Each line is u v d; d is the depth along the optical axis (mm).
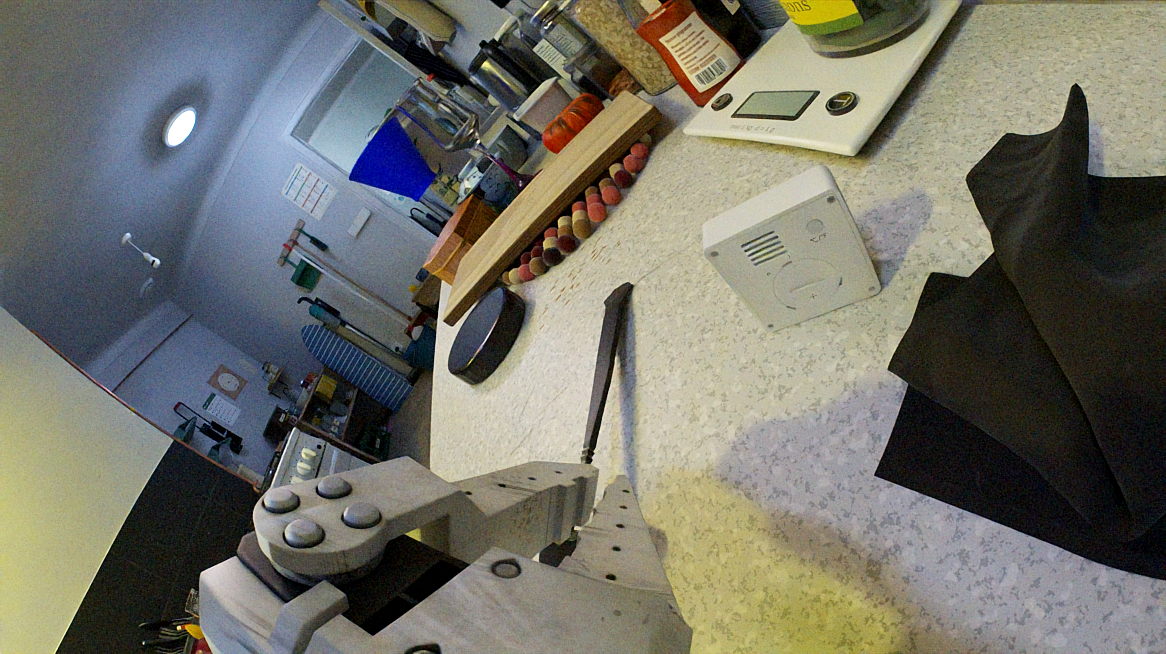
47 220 703
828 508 97
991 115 100
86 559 470
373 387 3290
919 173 122
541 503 94
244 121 2121
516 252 364
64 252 885
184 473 994
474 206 563
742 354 152
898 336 105
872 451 95
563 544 139
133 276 1664
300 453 1050
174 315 2382
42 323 846
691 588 112
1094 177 59
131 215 1367
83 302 1169
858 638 69
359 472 64
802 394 123
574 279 296
